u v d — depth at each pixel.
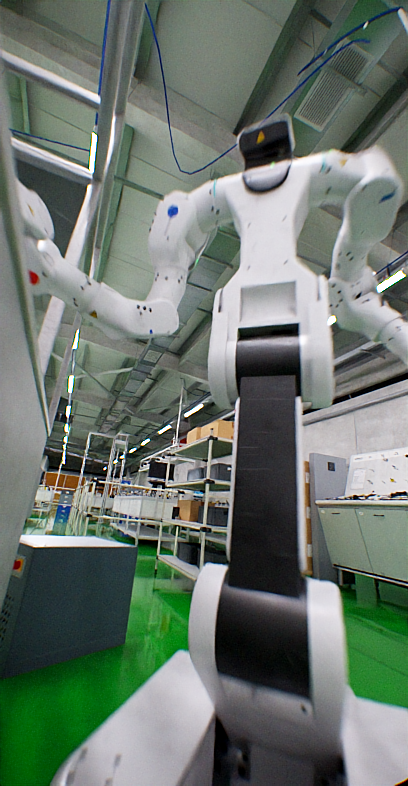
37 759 0.864
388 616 2.808
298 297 0.598
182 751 0.439
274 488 0.479
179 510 3.704
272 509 0.466
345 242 0.791
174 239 0.756
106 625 1.611
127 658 1.520
